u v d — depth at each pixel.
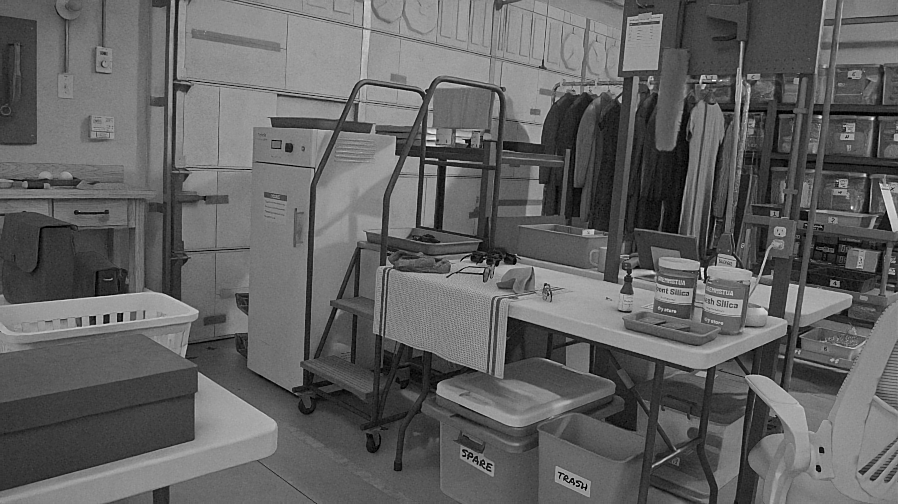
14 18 2.900
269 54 3.784
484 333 2.031
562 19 5.612
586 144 4.617
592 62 5.975
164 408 0.884
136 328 1.060
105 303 1.199
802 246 5.919
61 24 3.060
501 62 5.162
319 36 3.995
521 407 2.093
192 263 3.656
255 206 3.157
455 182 5.002
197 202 3.622
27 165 3.036
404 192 4.666
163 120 3.471
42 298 1.413
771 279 2.568
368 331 3.171
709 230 5.109
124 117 3.330
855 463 1.362
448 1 4.676
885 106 5.160
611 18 6.207
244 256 3.876
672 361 1.608
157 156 3.478
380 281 2.370
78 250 3.271
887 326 1.263
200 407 1.039
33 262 1.402
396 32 4.407
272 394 3.091
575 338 1.863
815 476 1.424
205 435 0.942
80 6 2.958
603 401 2.341
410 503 2.216
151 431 0.875
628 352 1.746
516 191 5.530
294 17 3.857
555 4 5.596
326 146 2.847
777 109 5.741
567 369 2.526
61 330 0.981
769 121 5.790
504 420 2.029
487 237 3.012
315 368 2.746
